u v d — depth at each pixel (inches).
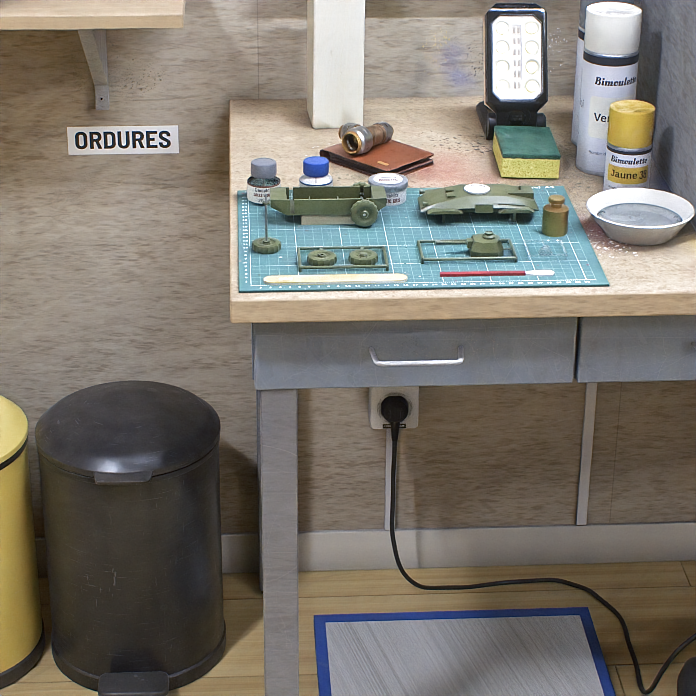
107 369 102.06
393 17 94.06
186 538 94.43
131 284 99.84
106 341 101.28
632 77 83.35
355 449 105.33
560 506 107.91
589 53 83.08
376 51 94.82
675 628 103.45
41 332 100.79
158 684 95.47
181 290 100.19
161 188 97.46
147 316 100.76
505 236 77.97
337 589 106.83
